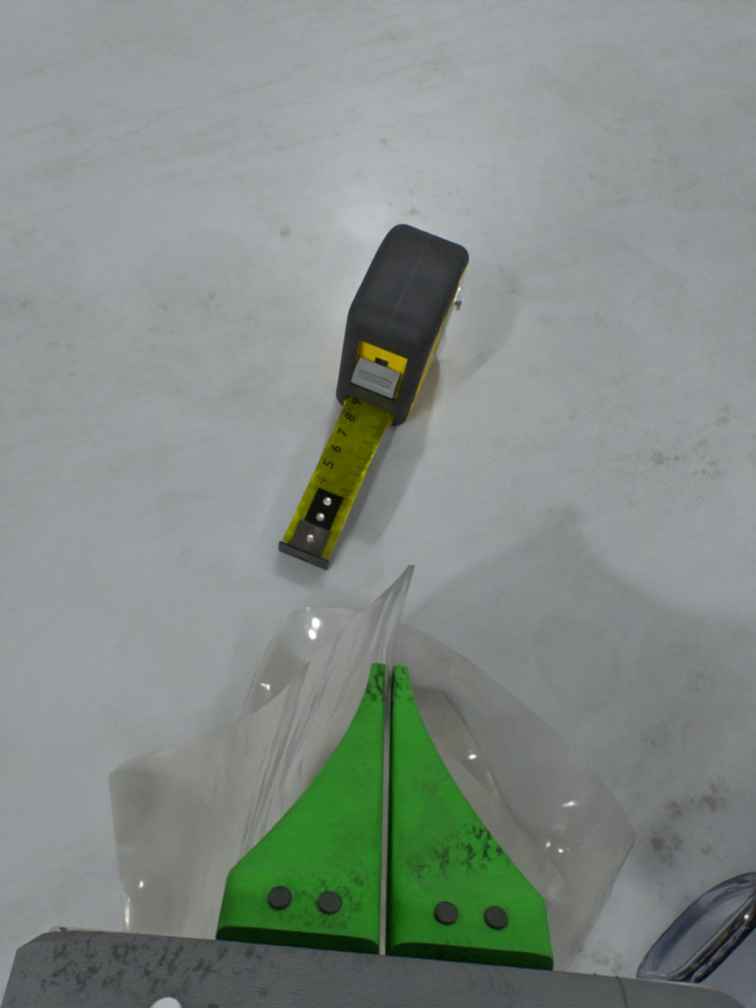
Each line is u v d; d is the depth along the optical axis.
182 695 0.386
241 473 0.432
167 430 0.437
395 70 0.553
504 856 0.170
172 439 0.435
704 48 0.592
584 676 0.409
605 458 0.457
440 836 0.172
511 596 0.421
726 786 0.396
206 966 0.138
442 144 0.532
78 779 0.368
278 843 0.167
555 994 0.139
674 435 0.467
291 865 0.163
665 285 0.507
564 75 0.567
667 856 0.381
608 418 0.467
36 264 0.467
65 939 0.141
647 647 0.418
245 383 0.452
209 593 0.406
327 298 0.478
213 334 0.462
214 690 0.389
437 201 0.514
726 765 0.400
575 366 0.478
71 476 0.421
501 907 0.159
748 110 0.573
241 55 0.544
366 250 0.494
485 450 0.451
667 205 0.532
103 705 0.381
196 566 0.410
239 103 0.528
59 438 0.429
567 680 0.408
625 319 0.494
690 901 0.375
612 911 0.370
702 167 0.548
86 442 0.429
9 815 0.360
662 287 0.506
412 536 0.428
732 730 0.407
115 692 0.384
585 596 0.425
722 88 0.578
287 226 0.495
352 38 0.560
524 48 0.573
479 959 0.154
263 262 0.483
